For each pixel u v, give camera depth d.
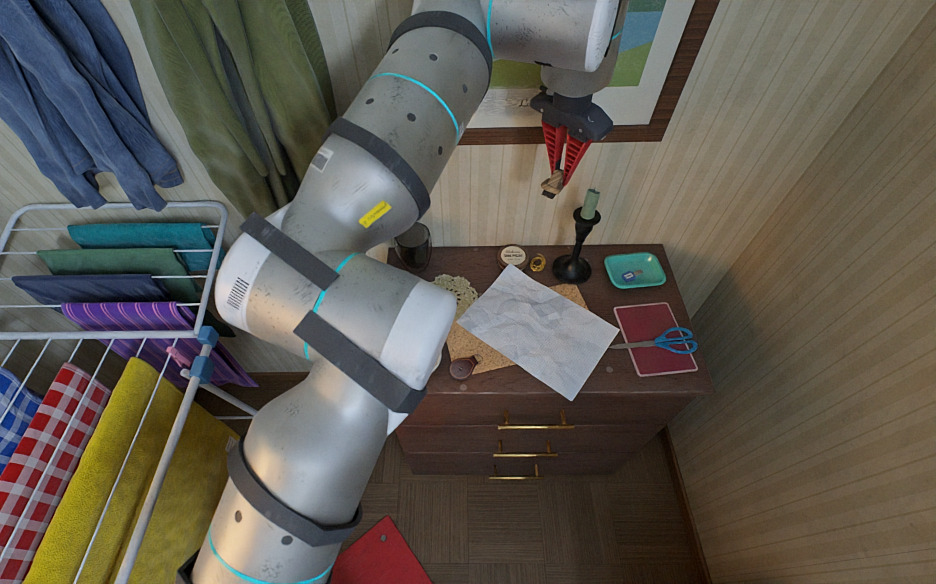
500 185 0.989
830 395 0.892
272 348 1.612
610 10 0.442
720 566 1.283
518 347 0.969
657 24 0.705
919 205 0.715
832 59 0.760
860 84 0.796
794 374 0.988
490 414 1.046
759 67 0.772
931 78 0.694
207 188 1.001
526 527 1.478
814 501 0.936
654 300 1.036
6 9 0.560
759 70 0.776
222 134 0.683
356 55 0.759
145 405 0.878
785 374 1.016
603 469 1.445
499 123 0.850
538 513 1.501
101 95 0.709
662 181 0.978
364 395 0.333
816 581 0.933
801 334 0.967
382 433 0.350
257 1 0.542
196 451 1.046
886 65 0.767
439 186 0.992
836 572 0.883
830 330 0.890
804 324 0.958
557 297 1.043
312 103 0.645
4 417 0.813
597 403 0.988
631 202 1.028
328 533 0.323
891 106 0.759
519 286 1.068
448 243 1.146
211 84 0.612
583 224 0.938
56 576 0.681
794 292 0.986
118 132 0.742
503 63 0.757
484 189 0.999
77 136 0.701
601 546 1.440
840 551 0.873
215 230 1.111
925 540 0.711
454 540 1.461
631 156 0.924
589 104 0.651
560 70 0.584
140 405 0.863
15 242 1.074
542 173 0.961
